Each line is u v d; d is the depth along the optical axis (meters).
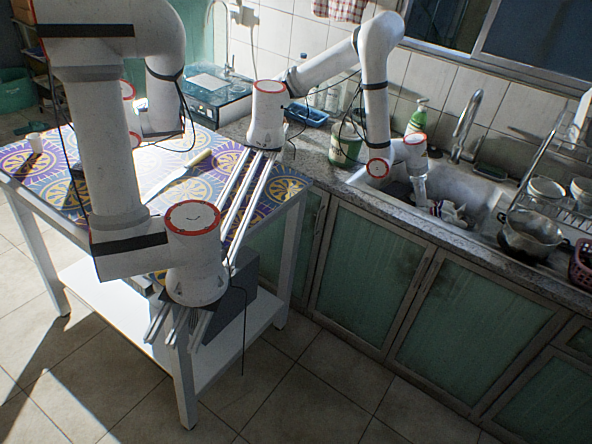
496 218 1.425
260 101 1.404
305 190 1.432
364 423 1.667
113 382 1.685
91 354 1.769
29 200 1.188
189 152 1.474
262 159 1.491
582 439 1.404
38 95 3.415
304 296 1.928
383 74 1.223
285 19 1.906
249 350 1.866
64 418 1.559
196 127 1.621
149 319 1.662
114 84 0.699
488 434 1.687
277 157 1.585
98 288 1.753
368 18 1.682
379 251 1.520
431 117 1.733
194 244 0.823
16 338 1.788
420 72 1.668
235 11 2.006
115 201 0.751
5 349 1.744
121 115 0.723
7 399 1.590
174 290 0.918
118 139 0.723
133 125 1.022
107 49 0.663
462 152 1.648
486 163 1.645
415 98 1.733
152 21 0.669
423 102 1.628
